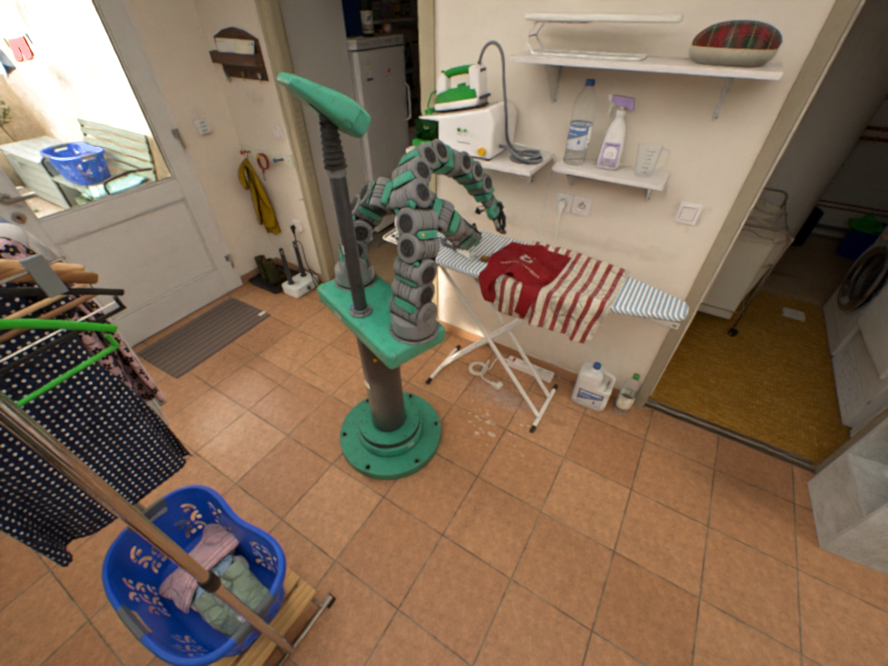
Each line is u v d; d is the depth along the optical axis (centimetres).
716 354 257.0
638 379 204.5
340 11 252.8
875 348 203.3
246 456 203.4
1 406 47.6
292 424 218.3
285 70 225.1
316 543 171.1
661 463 198.7
